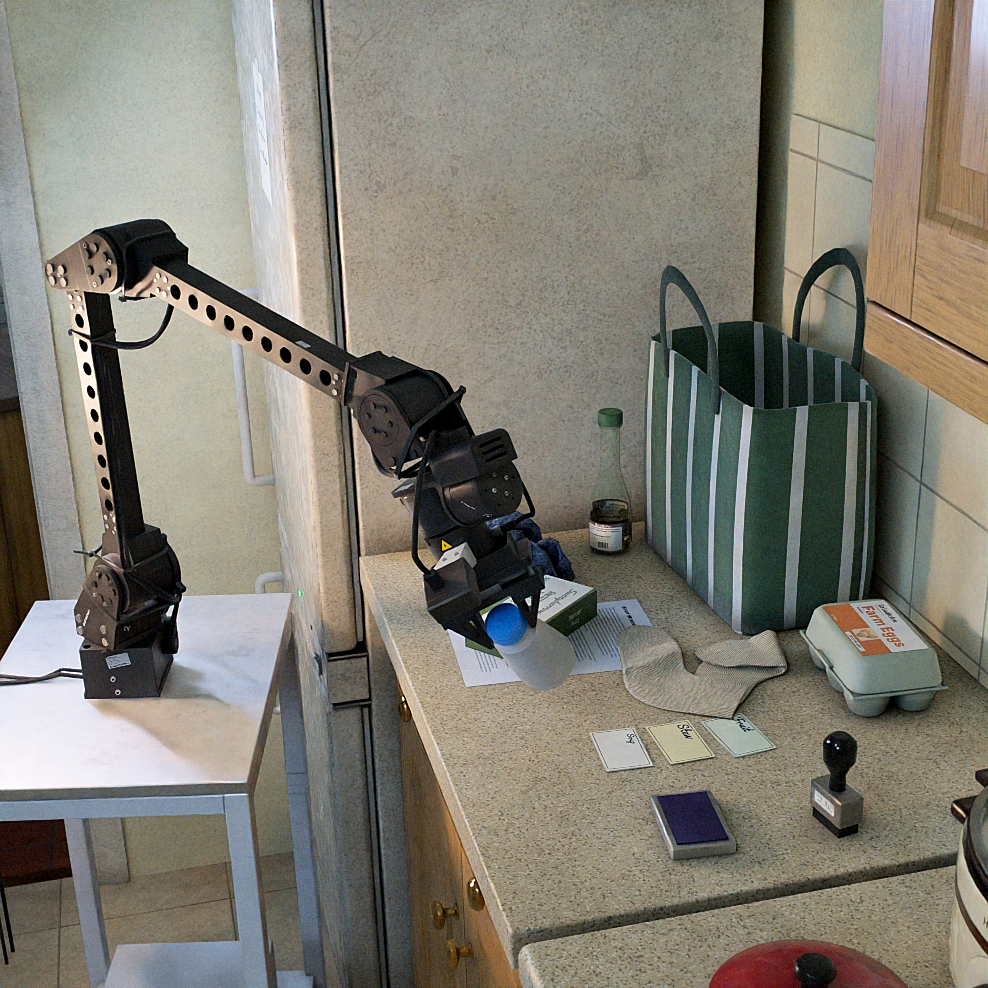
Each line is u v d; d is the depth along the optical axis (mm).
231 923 2767
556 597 1809
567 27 1866
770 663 1697
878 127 1088
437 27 1829
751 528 1732
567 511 2107
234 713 1793
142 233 1579
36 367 2496
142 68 2382
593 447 2081
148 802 1669
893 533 1823
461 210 1917
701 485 1818
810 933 1291
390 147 1868
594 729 1604
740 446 1709
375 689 2136
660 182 1967
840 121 1852
